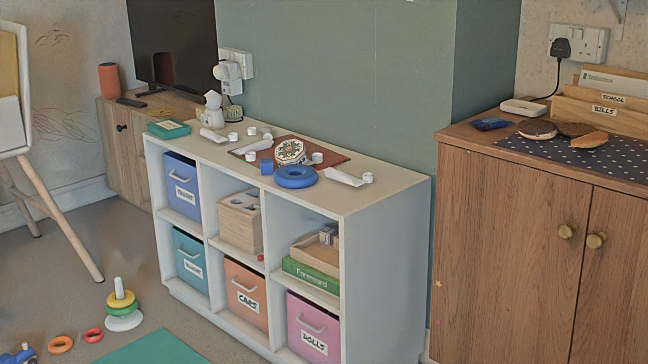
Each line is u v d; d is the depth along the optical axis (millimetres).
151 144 2274
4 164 2672
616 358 1473
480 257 1664
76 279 2615
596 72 1687
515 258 1590
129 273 2647
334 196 1755
